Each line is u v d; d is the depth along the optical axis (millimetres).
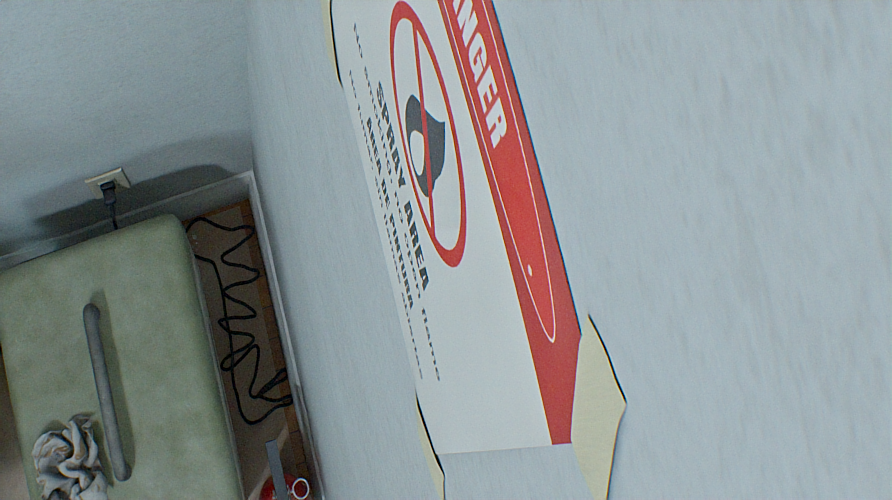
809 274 129
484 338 340
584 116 209
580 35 200
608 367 222
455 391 407
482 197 305
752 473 158
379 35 410
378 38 413
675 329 182
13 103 1203
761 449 153
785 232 134
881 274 111
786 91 126
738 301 154
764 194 138
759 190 140
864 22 104
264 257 1884
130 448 1470
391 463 689
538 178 247
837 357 125
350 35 483
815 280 128
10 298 1505
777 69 127
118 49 1164
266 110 1183
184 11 1128
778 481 149
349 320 769
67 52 1122
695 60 152
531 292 274
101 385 1428
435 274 400
